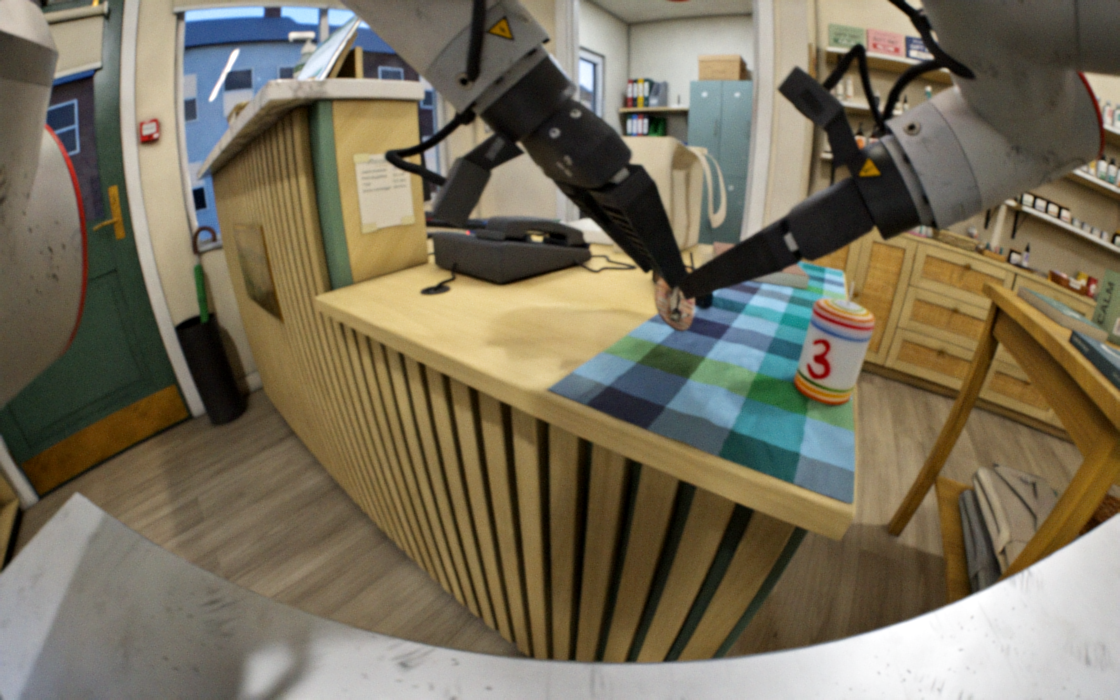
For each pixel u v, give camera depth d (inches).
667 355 13.61
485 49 7.08
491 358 13.57
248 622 4.06
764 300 19.28
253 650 3.69
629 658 18.18
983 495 22.04
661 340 14.75
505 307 18.26
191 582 4.35
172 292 50.23
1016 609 2.93
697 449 9.11
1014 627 2.69
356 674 3.76
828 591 31.22
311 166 19.83
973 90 3.98
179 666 3.02
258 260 32.12
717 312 17.60
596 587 15.83
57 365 33.36
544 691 3.80
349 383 25.47
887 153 6.75
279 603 4.48
